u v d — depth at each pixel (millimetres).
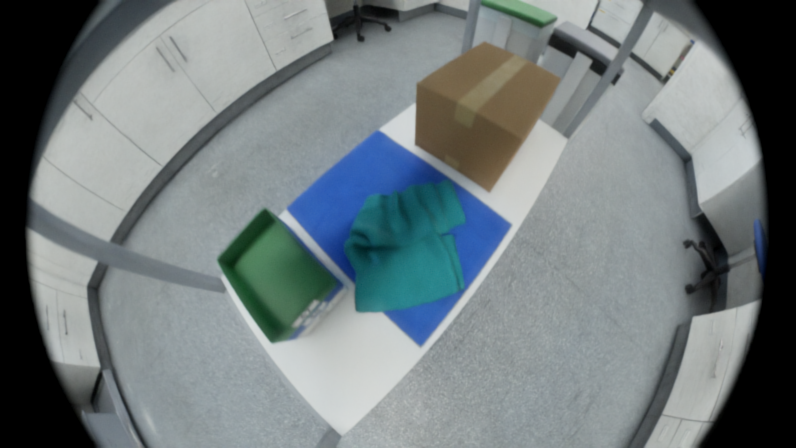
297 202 594
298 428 557
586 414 506
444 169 623
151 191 943
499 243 531
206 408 557
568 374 581
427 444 534
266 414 572
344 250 501
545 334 648
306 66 1334
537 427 520
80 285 569
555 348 624
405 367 434
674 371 433
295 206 589
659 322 587
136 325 671
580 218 808
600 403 512
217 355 649
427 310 478
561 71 584
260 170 973
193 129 952
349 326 472
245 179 959
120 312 690
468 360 638
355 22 1375
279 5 846
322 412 395
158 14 404
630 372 534
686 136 830
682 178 883
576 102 624
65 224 115
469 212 567
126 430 342
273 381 622
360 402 405
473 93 440
